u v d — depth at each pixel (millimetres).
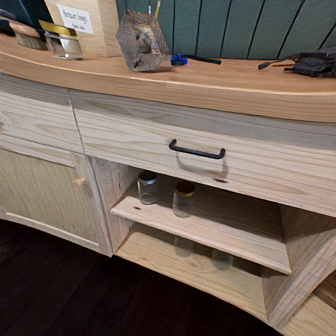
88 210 737
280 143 357
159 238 969
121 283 901
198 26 710
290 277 589
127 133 471
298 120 303
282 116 306
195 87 329
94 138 520
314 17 622
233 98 317
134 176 901
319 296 800
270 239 672
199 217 741
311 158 353
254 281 818
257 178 411
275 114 308
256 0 635
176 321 795
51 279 918
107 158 544
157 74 395
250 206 801
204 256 898
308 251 521
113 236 844
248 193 440
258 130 358
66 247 1043
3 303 875
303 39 642
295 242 594
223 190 879
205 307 836
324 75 360
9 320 834
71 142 562
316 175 366
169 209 770
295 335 714
